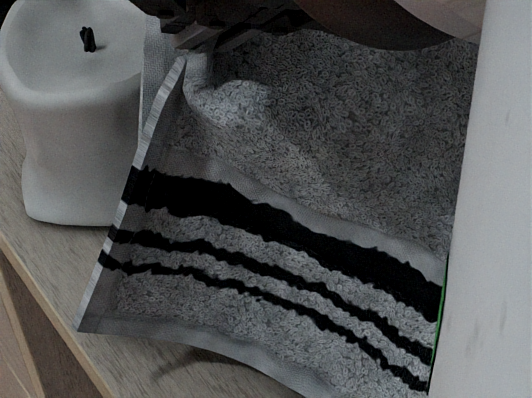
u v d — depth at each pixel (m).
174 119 0.463
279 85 0.456
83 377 0.705
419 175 0.479
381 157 0.468
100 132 0.531
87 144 0.535
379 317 0.510
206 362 0.535
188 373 0.531
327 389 0.516
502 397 0.167
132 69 0.522
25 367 0.707
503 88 0.179
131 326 0.502
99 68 0.525
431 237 0.494
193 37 0.435
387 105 0.459
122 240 0.476
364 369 0.513
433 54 0.456
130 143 0.540
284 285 0.512
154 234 0.484
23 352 0.685
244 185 0.489
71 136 0.532
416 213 0.489
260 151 0.465
